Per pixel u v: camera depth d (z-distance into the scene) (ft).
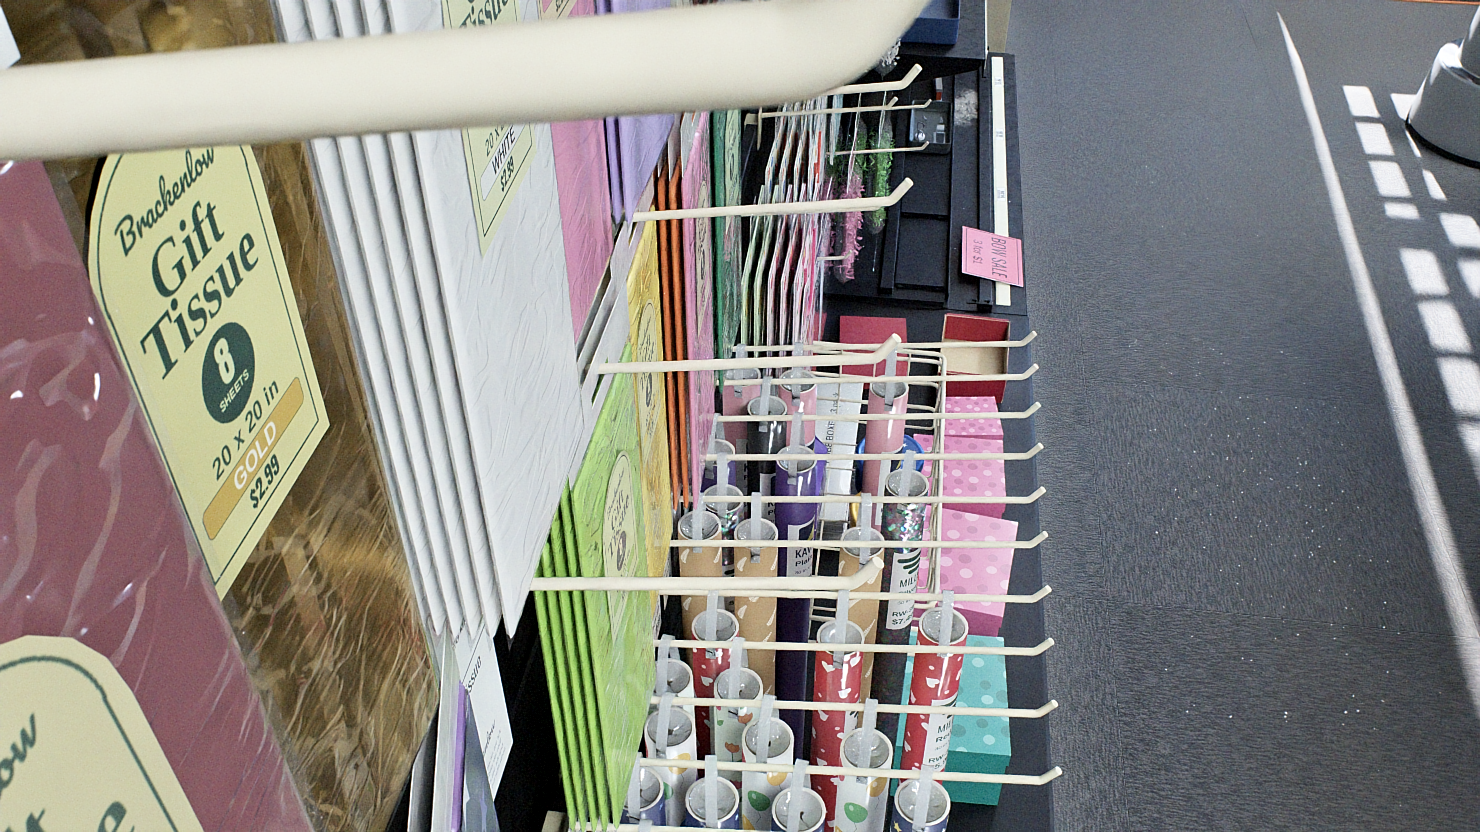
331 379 1.009
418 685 1.271
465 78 0.198
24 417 0.436
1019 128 11.498
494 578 1.378
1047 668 6.907
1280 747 6.520
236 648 0.602
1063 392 8.677
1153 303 9.454
